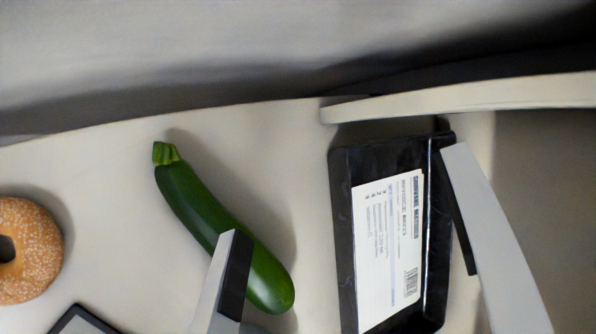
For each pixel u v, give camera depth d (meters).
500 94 0.168
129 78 0.259
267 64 0.307
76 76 0.212
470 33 0.237
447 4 0.169
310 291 0.390
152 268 0.286
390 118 0.377
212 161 0.285
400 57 0.337
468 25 0.213
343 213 0.343
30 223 0.205
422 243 0.474
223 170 0.293
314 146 0.334
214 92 0.432
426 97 0.213
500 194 0.375
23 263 0.209
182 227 0.289
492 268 0.052
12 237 0.206
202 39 0.197
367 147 0.366
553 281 0.344
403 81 0.462
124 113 0.458
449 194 0.067
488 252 0.054
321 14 0.180
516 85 0.157
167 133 0.259
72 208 0.238
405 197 0.421
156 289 0.293
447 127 0.410
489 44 0.277
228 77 0.343
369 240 0.408
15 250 0.224
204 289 0.100
